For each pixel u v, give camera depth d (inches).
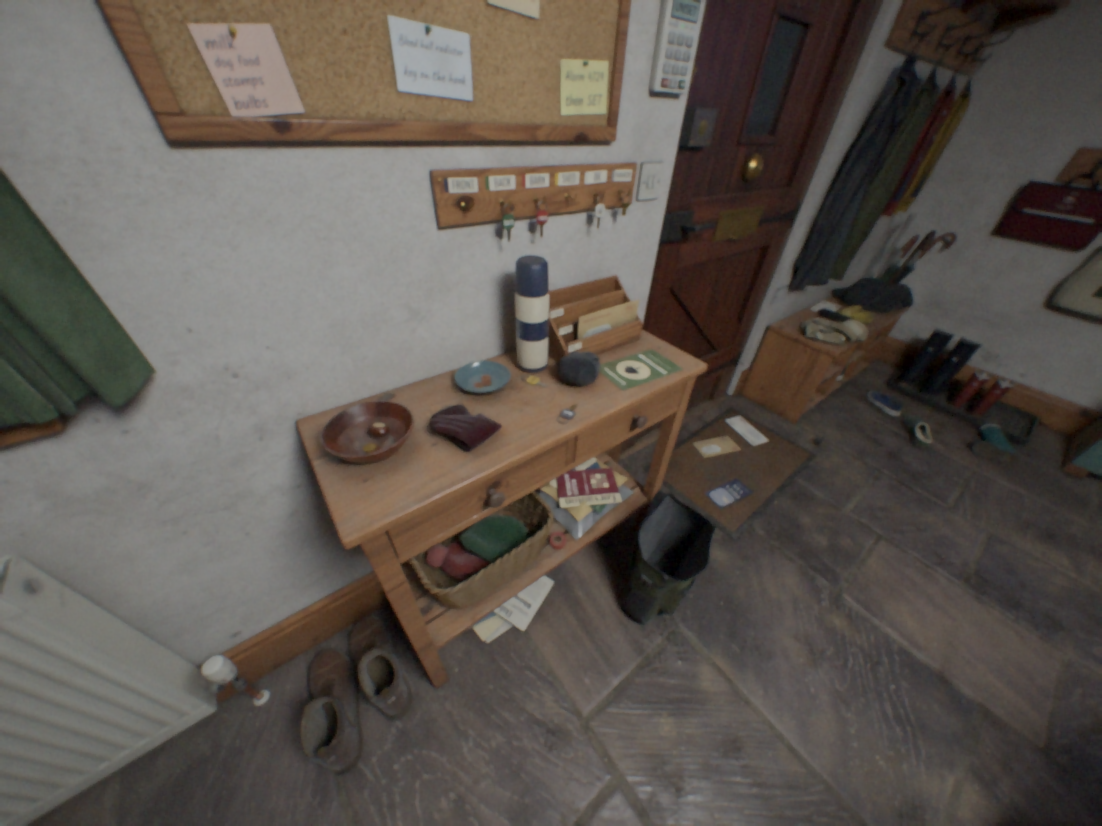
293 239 25.22
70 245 19.74
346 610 46.58
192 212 21.78
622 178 38.11
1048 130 75.01
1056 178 76.28
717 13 36.94
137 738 33.27
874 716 44.03
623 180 38.32
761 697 44.88
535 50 27.65
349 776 37.94
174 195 21.02
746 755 40.75
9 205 17.07
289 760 38.60
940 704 45.28
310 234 25.64
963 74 76.78
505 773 38.71
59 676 26.30
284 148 22.70
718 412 87.12
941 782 39.88
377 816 35.94
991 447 77.94
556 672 45.78
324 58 21.45
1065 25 69.66
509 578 44.52
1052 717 44.93
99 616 28.14
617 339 42.39
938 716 44.35
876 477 73.88
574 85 30.58
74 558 27.09
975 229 87.09
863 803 38.31
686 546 55.81
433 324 34.58
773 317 82.65
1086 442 77.46
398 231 28.82
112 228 20.30
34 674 25.45
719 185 51.89
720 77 42.36
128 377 21.78
